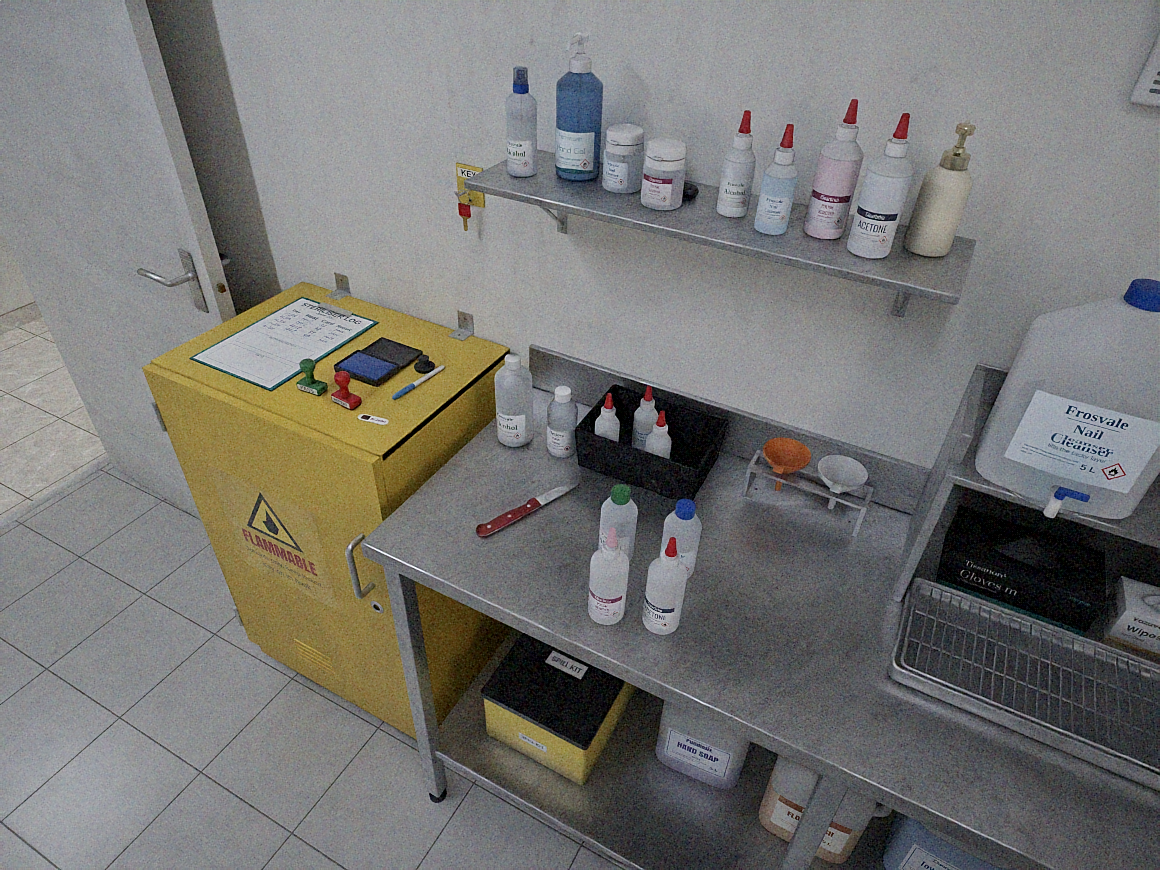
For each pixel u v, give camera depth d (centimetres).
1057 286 104.0
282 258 179.9
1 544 239.8
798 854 116.2
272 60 148.7
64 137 169.8
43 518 249.3
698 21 107.6
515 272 148.3
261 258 183.7
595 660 109.2
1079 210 98.0
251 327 160.5
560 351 153.8
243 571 179.1
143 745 188.6
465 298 158.5
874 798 95.7
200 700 198.9
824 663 108.1
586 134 113.9
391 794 180.9
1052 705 103.5
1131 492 91.8
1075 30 88.6
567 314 147.7
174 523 249.5
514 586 117.4
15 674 203.3
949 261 99.4
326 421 136.1
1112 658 109.1
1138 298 84.0
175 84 165.4
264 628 192.5
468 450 143.5
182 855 168.7
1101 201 96.4
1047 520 121.7
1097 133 92.8
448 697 187.3
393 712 181.9
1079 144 94.3
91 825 173.2
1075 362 86.6
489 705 161.5
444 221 149.9
